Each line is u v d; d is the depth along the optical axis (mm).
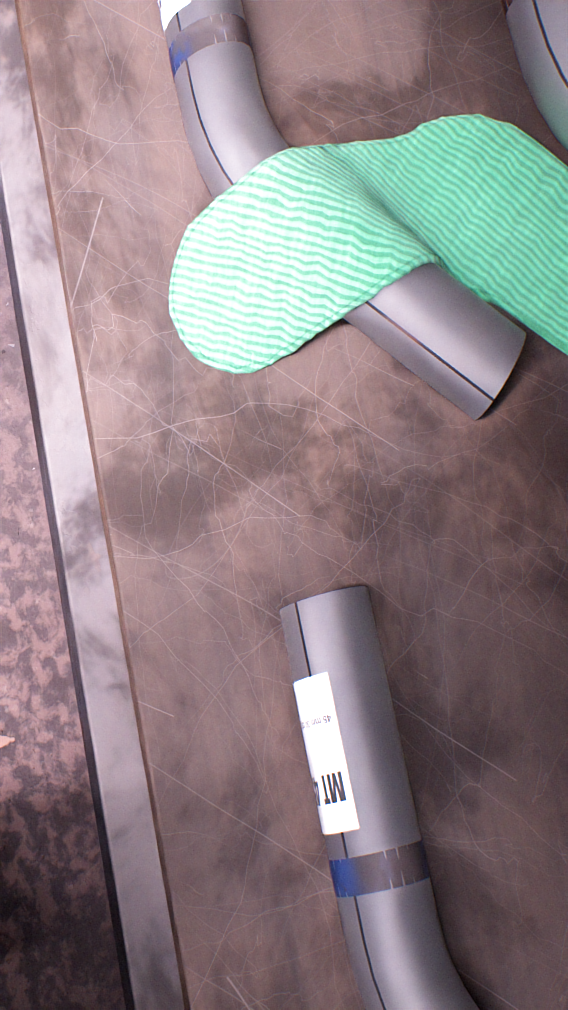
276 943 587
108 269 662
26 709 825
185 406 645
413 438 643
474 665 617
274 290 639
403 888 553
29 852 805
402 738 608
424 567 628
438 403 647
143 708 610
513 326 619
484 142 677
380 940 551
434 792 603
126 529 630
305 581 625
